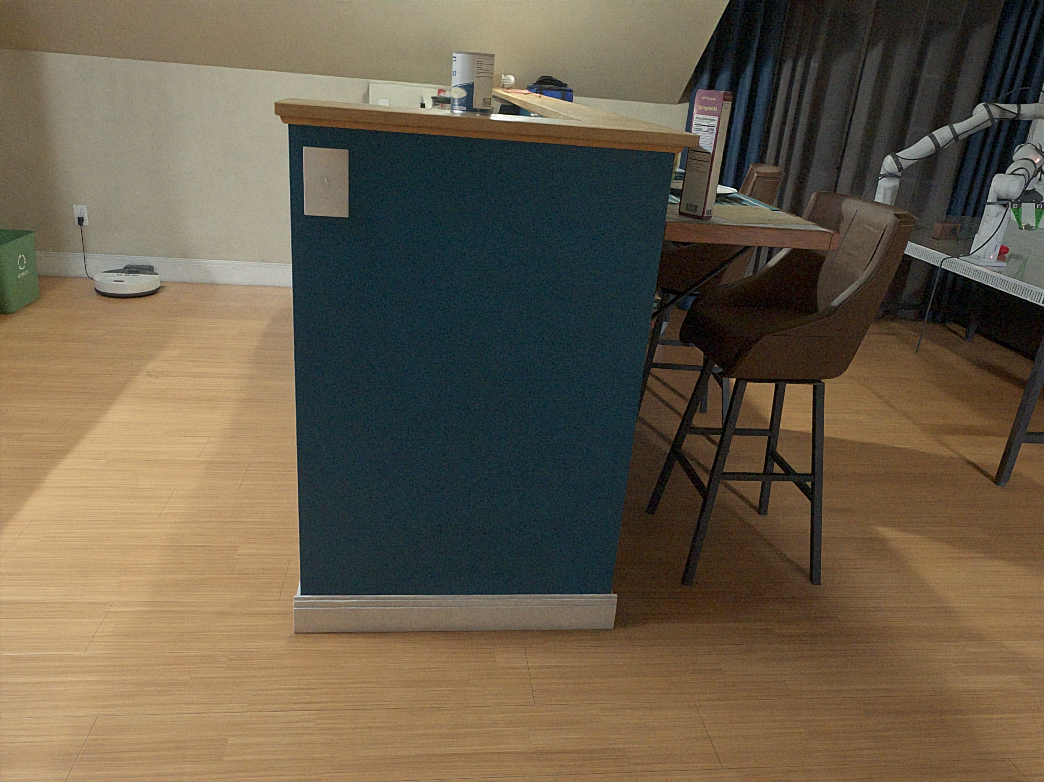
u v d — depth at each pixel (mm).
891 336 4865
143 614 1959
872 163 4816
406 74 4395
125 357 3528
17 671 1752
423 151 1566
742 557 2419
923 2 4475
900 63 4830
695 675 1916
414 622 1970
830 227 2274
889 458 3184
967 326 5242
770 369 2042
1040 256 3492
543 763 1634
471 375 1756
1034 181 3669
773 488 2859
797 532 2584
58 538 2225
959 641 2122
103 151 4409
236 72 4338
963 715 1863
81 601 1985
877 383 4026
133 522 2329
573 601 2008
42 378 3241
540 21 4035
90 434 2820
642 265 1707
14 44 4139
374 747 1637
